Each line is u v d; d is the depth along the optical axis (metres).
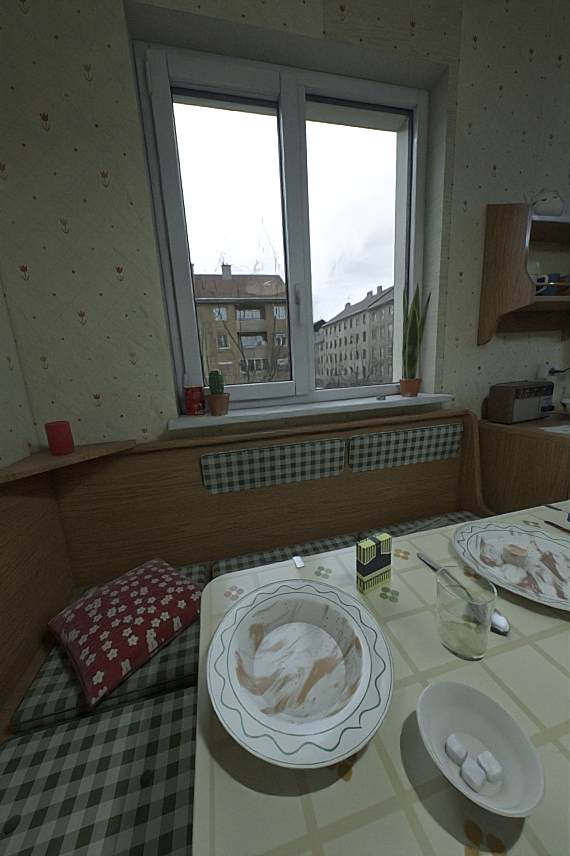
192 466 1.048
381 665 0.347
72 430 0.958
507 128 1.123
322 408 1.079
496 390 1.208
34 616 0.796
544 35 1.091
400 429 1.226
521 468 1.133
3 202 0.814
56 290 0.879
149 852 0.421
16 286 0.855
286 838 0.246
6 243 0.831
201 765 0.296
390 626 0.438
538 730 0.306
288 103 0.997
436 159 1.124
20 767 0.522
